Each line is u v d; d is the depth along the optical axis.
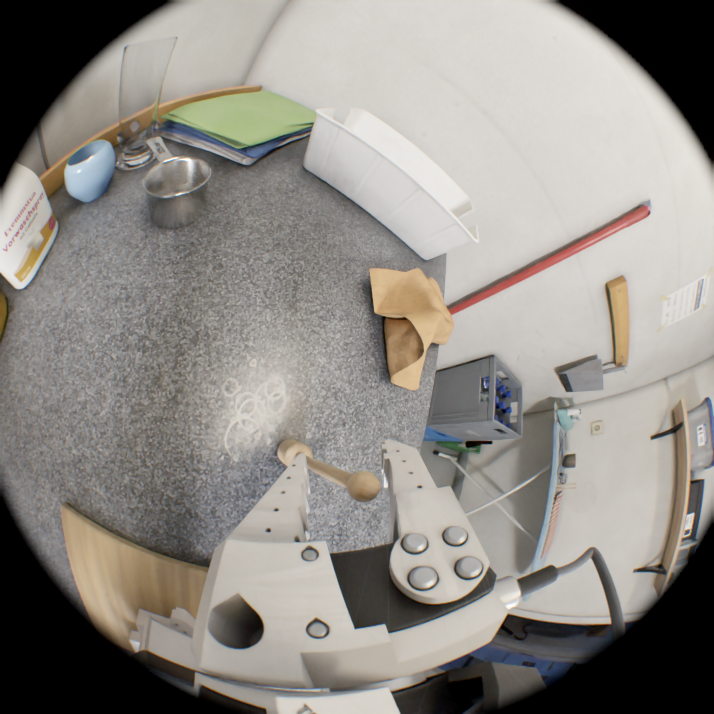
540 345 0.704
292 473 0.081
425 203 0.249
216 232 0.167
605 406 0.775
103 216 0.092
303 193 0.242
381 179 0.241
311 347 0.191
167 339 0.125
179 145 0.151
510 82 0.145
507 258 0.491
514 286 0.553
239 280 0.170
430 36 0.111
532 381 0.921
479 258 0.527
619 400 0.698
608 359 0.584
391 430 0.211
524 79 0.124
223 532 0.102
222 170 0.183
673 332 0.275
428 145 0.331
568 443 0.898
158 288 0.127
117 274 0.104
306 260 0.215
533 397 1.050
